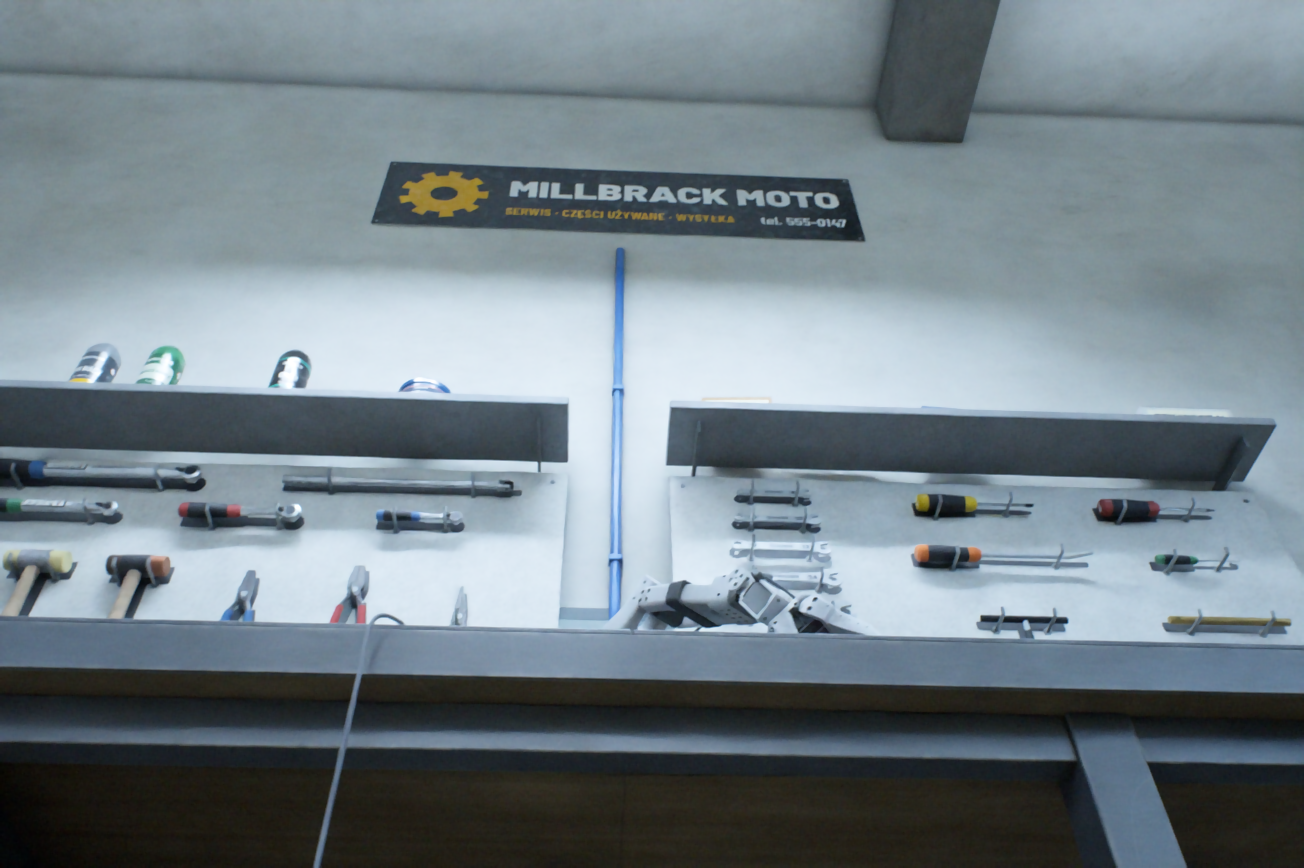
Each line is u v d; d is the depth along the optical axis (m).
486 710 0.813
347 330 2.323
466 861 0.989
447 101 3.117
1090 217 2.813
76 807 0.918
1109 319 2.486
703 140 3.020
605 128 3.044
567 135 3.004
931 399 2.248
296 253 2.524
